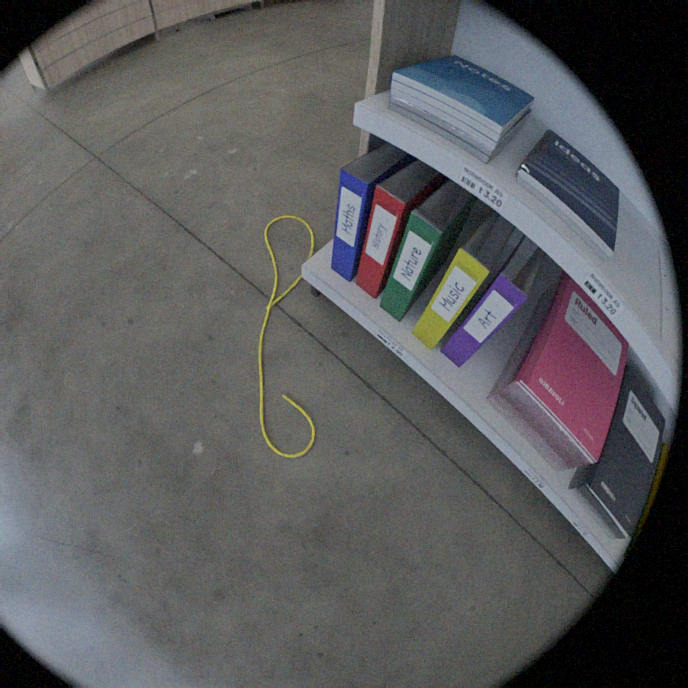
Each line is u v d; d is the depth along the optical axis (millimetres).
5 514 575
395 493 600
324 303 755
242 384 692
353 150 965
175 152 999
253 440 649
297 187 898
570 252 293
